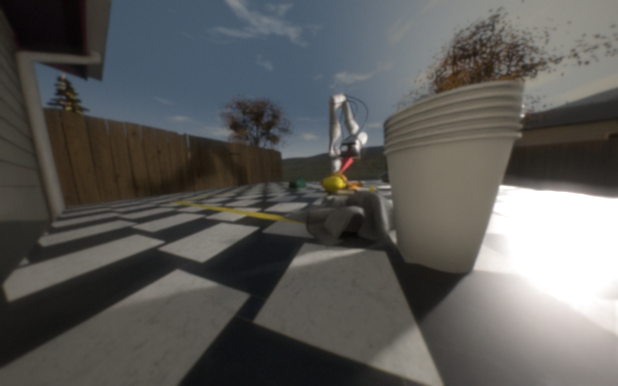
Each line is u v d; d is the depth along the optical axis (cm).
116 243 17.7
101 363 5.6
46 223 102.4
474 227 8.8
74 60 117.2
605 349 5.1
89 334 6.8
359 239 16.4
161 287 10.0
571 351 5.1
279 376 5.2
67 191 134.2
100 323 7.3
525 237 13.8
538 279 8.6
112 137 160.4
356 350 5.9
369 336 6.4
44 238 20.2
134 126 176.6
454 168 8.4
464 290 8.4
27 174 88.2
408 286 9.1
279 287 9.8
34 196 91.0
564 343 5.4
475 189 8.3
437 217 9.5
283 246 15.7
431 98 8.4
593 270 8.9
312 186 88.4
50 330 7.0
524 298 7.5
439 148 8.7
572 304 6.9
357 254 13.4
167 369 5.4
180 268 12.2
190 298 9.0
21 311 8.1
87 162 144.9
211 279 10.8
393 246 14.3
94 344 6.3
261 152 392.9
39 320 7.5
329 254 13.7
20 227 66.9
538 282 8.4
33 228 81.7
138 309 8.2
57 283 10.5
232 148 311.0
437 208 9.4
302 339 6.4
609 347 5.1
